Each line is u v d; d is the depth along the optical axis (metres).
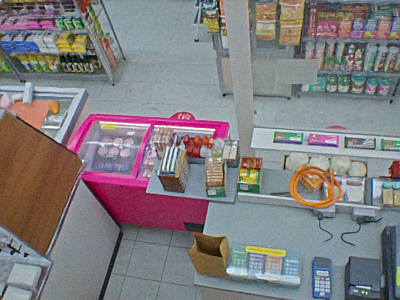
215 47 3.533
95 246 2.892
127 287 3.114
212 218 2.284
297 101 3.896
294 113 3.820
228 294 2.137
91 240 2.825
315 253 2.082
